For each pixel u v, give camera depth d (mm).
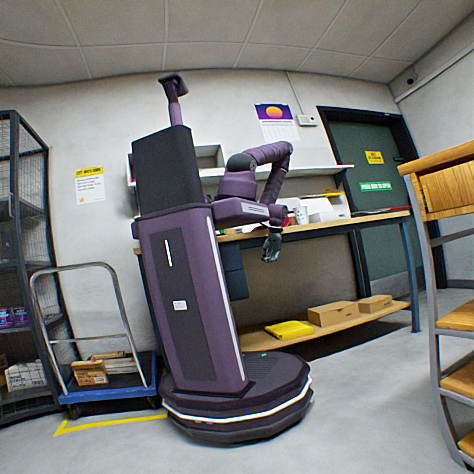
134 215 2061
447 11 1907
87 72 1960
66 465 893
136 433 1035
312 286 2286
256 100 2359
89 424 1124
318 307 1892
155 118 2159
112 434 1034
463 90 2050
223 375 940
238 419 873
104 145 2057
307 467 733
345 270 2362
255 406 898
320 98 2510
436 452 727
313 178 2358
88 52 1744
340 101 2560
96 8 1451
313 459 760
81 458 909
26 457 978
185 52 1987
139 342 1975
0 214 1591
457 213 620
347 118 2721
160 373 1845
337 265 2350
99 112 2067
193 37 1807
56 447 991
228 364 940
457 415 840
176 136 1003
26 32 1541
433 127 2402
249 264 2198
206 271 958
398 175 2878
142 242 1045
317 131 2449
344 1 1643
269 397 901
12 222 1293
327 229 1618
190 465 810
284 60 2275
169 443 948
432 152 2515
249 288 2180
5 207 1477
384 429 831
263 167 2276
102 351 1907
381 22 1852
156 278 1026
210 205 1041
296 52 2147
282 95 2422
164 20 1593
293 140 2383
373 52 2173
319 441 841
